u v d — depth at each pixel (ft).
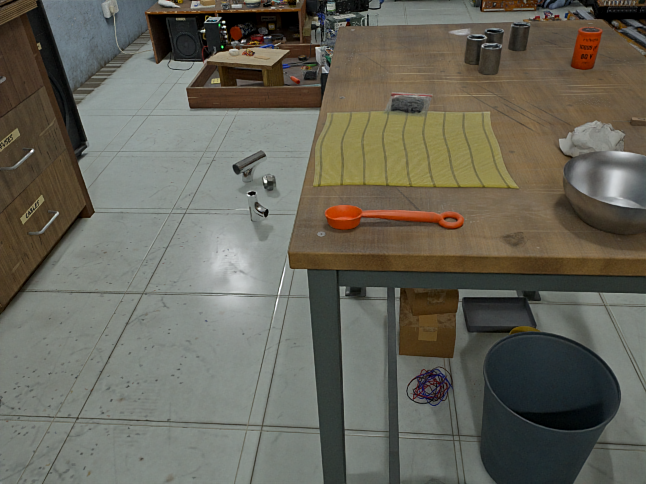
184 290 6.252
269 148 9.033
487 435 4.104
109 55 12.995
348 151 2.781
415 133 2.915
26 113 6.149
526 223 2.216
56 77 8.359
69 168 7.005
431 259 2.097
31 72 6.231
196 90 10.298
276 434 4.689
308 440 4.629
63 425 4.865
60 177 6.811
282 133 9.471
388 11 15.563
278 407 4.909
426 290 5.051
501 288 2.260
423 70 3.681
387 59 3.892
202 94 10.334
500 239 2.138
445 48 4.025
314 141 2.899
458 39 4.181
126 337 5.695
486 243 2.122
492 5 14.915
